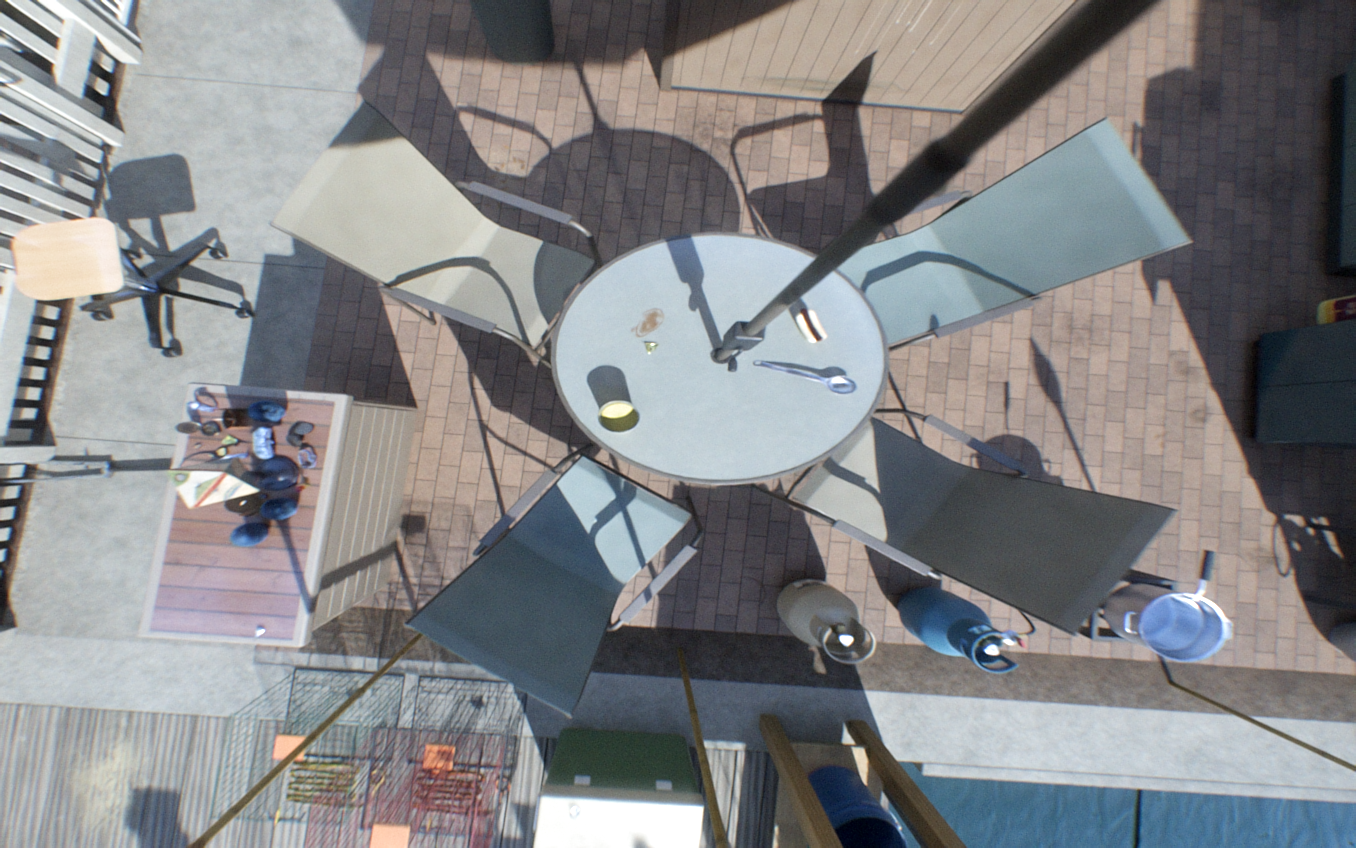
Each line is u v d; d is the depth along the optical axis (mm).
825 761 1886
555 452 2125
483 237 1773
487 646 1185
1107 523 1271
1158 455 2180
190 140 2188
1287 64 2326
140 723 2012
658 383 1432
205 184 2176
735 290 1456
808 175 2237
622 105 2242
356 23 2243
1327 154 2298
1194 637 1709
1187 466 2179
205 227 2162
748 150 2240
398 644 2055
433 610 1192
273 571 1504
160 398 2106
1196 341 2221
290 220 1213
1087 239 1406
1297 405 2004
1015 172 1467
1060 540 1333
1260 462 2188
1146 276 2237
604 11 2273
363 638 2054
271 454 1511
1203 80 2311
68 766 1995
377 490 1863
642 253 1458
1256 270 2250
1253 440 2194
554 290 1748
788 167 2238
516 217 2195
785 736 1921
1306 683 2123
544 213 1529
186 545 1504
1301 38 2337
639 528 1703
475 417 2128
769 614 2096
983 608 2116
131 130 2186
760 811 2040
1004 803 2603
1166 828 2598
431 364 2141
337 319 2146
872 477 1741
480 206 2195
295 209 1213
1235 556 2155
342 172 1261
